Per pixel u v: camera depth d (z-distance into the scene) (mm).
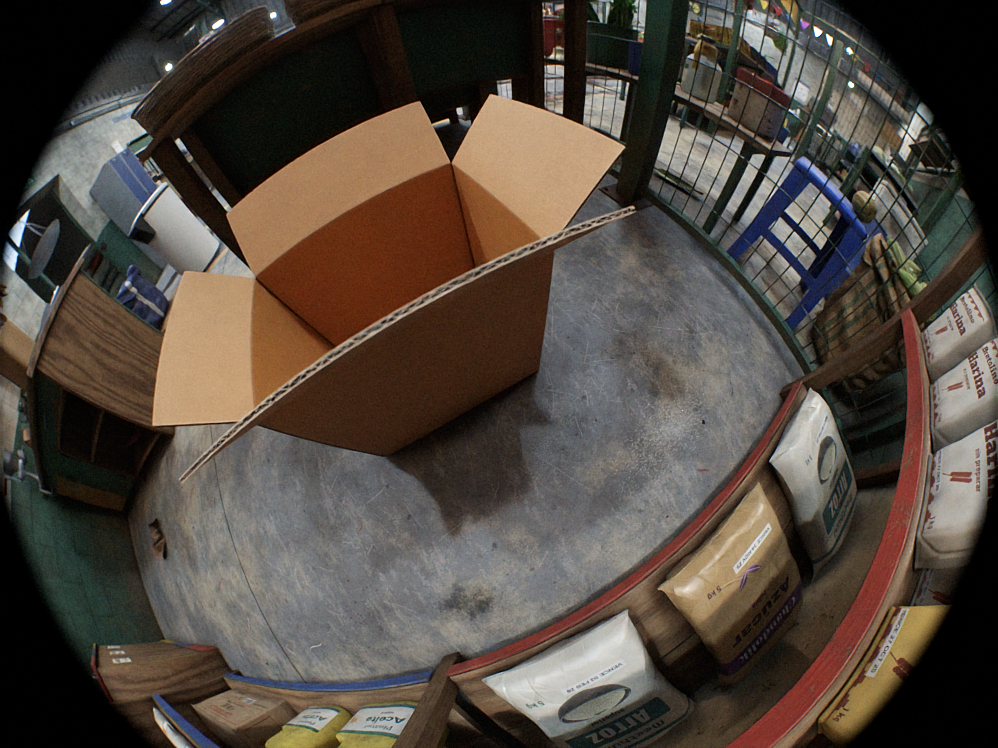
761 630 175
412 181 353
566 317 623
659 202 676
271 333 324
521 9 301
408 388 351
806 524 251
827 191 216
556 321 621
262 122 316
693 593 245
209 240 963
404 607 423
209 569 424
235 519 497
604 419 533
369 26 223
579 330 608
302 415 264
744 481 361
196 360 192
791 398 403
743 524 270
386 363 280
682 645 262
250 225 279
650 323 600
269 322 327
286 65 217
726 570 245
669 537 430
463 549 466
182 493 525
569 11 243
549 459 516
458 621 408
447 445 542
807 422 303
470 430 549
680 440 498
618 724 157
